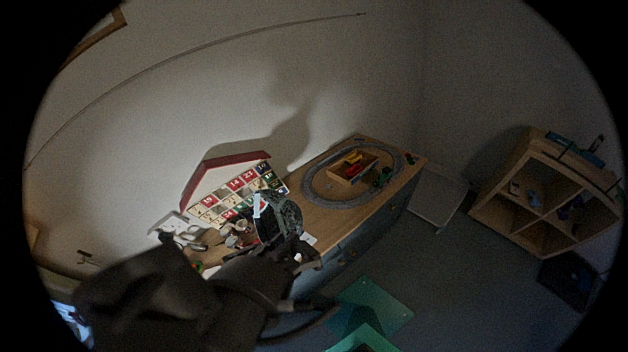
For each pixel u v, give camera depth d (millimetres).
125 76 197
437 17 528
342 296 977
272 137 593
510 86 569
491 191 806
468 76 720
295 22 348
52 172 148
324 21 387
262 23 305
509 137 783
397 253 1114
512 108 649
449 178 1434
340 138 836
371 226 692
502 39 397
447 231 1129
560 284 508
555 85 349
